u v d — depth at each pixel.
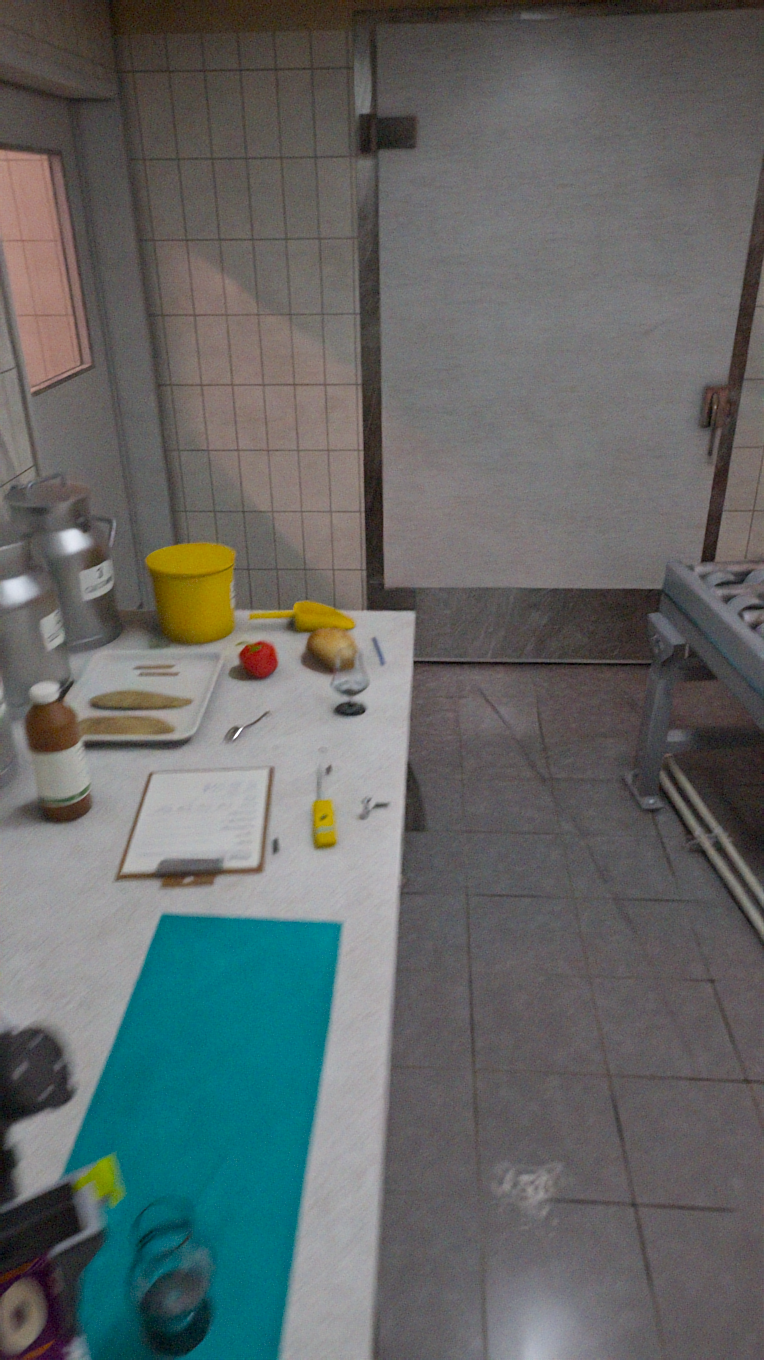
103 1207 0.992
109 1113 1.091
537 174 3.195
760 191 3.266
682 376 3.453
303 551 3.938
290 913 1.388
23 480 2.489
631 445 3.572
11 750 1.727
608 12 3.071
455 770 3.272
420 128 3.156
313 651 2.110
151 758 1.785
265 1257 0.942
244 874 1.471
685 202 3.207
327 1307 0.901
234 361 3.613
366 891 1.430
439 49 3.059
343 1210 0.983
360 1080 1.125
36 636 1.895
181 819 1.597
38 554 1.882
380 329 3.528
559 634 3.933
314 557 3.948
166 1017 1.216
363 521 3.866
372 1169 1.023
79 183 3.282
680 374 3.450
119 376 3.585
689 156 3.149
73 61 2.834
